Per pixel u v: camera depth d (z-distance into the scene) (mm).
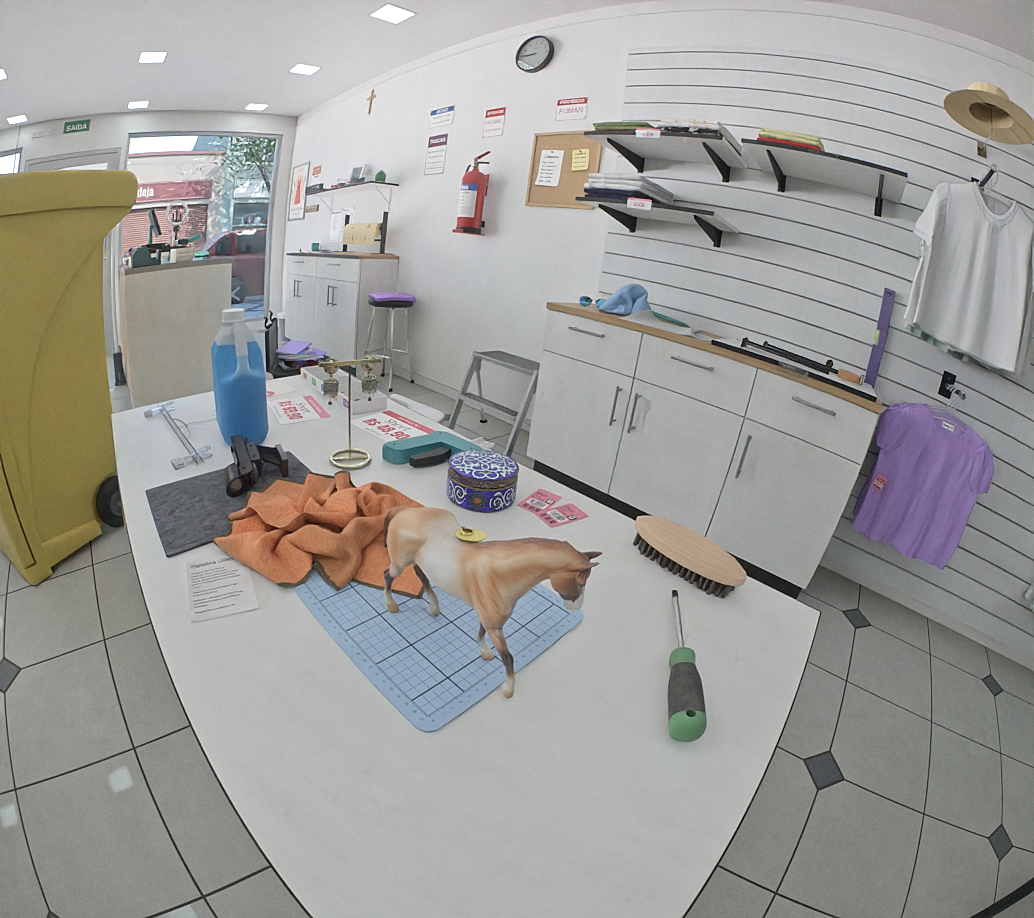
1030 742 583
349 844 215
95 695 716
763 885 543
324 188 3581
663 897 192
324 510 518
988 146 715
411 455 736
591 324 1767
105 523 1251
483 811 257
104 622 930
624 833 243
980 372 1044
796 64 1150
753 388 1395
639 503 1809
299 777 254
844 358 1453
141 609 1028
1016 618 976
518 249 2427
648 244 1908
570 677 386
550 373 1960
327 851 206
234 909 419
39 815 358
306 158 3842
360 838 221
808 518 1343
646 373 1660
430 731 315
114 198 957
